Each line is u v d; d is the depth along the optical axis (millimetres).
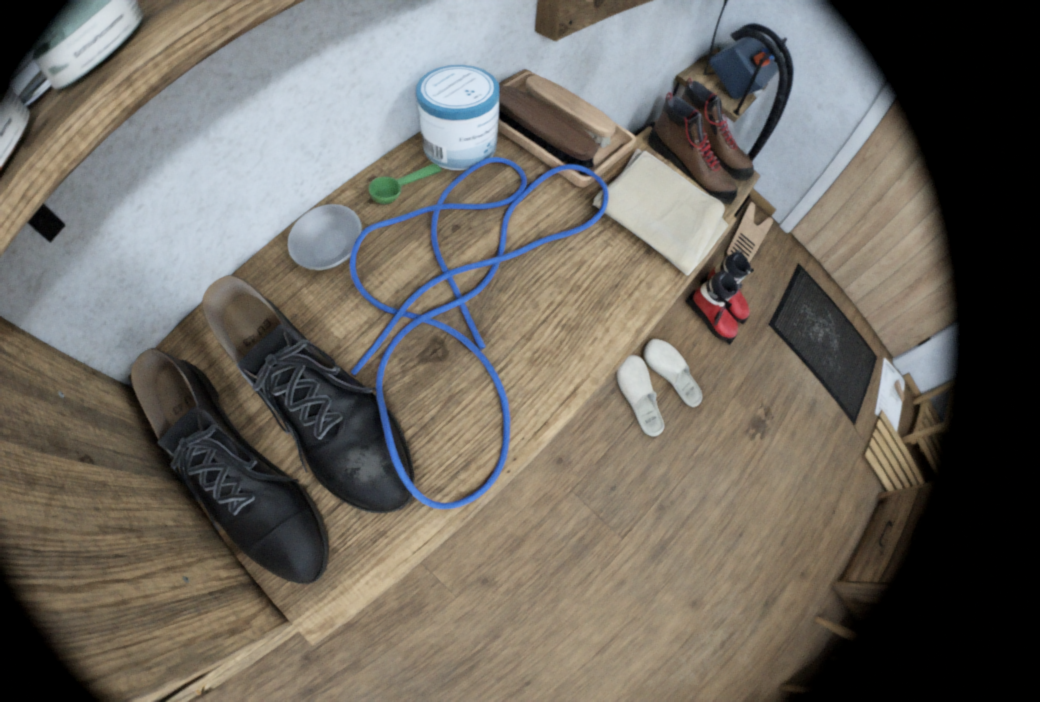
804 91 1055
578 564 1213
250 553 391
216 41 169
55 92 153
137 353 492
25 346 302
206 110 349
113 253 372
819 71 936
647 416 1340
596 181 561
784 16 889
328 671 1111
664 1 753
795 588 1084
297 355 410
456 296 506
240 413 476
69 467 272
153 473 414
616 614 1144
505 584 1205
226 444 403
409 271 525
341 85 449
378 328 503
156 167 350
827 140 1107
